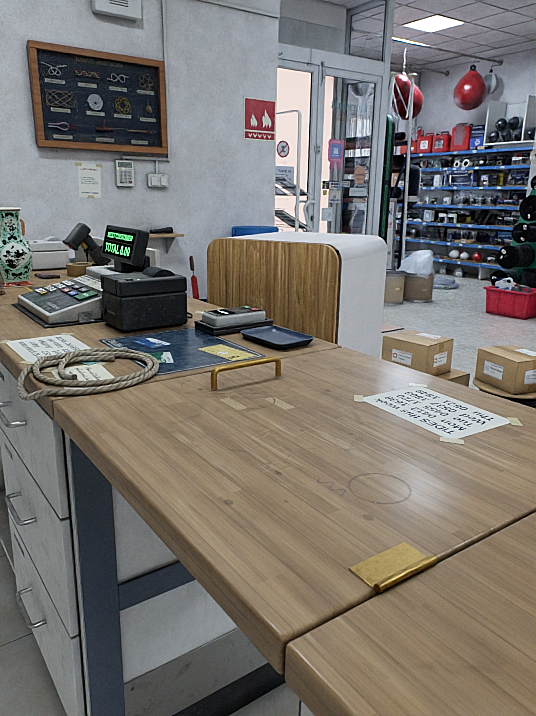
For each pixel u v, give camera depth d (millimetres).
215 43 4089
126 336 1449
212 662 1380
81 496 1075
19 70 3436
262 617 501
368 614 506
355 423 923
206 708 1409
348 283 2086
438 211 9751
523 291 6185
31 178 3606
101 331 1499
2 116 3440
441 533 628
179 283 1533
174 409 971
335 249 2003
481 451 830
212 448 826
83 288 1708
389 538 617
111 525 1127
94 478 1082
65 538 1111
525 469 778
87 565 1117
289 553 589
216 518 649
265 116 4452
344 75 6210
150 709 1302
